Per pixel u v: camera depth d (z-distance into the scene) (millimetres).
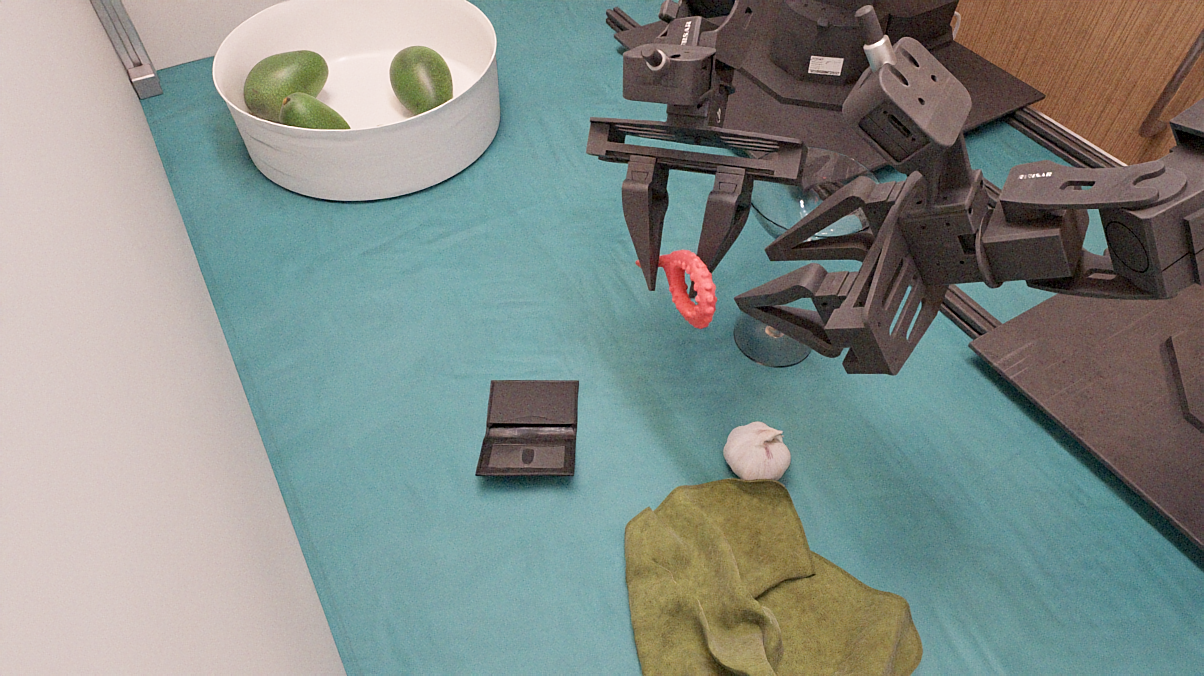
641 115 928
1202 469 590
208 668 234
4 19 362
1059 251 356
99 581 183
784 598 546
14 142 283
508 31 1051
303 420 641
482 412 648
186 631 229
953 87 355
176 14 947
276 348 690
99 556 190
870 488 606
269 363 679
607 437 634
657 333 707
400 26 965
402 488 602
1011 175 378
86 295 287
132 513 229
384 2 944
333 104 918
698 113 495
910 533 582
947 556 571
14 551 149
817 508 595
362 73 962
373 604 543
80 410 224
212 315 677
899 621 518
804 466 618
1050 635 534
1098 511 596
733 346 698
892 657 509
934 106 344
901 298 388
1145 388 640
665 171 555
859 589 551
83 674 155
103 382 259
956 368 684
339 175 787
